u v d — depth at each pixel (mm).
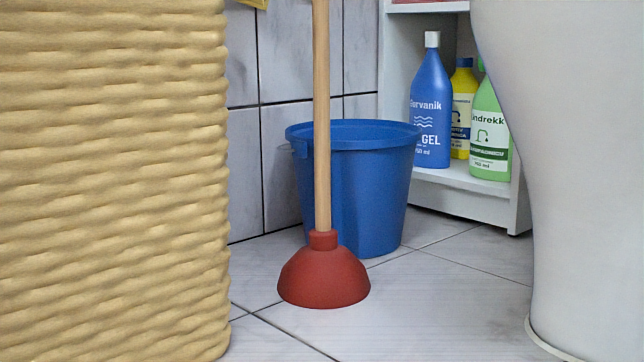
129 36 555
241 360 704
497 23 591
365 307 833
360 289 849
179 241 633
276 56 1076
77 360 587
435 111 1200
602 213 622
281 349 728
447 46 1354
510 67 604
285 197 1149
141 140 583
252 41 1037
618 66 521
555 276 696
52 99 518
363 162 939
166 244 626
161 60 580
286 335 760
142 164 590
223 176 657
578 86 554
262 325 786
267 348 730
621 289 642
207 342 688
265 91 1074
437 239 1095
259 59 1054
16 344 546
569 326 692
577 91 558
